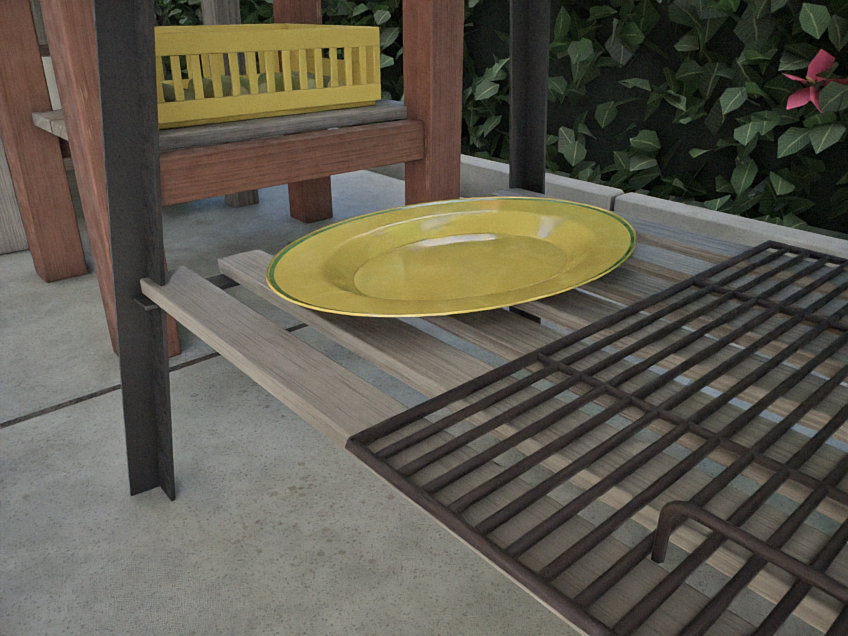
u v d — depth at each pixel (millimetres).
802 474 329
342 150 1002
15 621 520
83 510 635
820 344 470
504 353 475
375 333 484
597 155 1604
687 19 1327
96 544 595
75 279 1166
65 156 1119
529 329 491
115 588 550
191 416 781
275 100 992
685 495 325
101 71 504
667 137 1458
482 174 1628
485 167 1618
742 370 436
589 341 956
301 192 1440
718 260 646
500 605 536
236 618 524
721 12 1294
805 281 590
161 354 593
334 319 506
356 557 583
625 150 1498
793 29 1171
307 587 552
